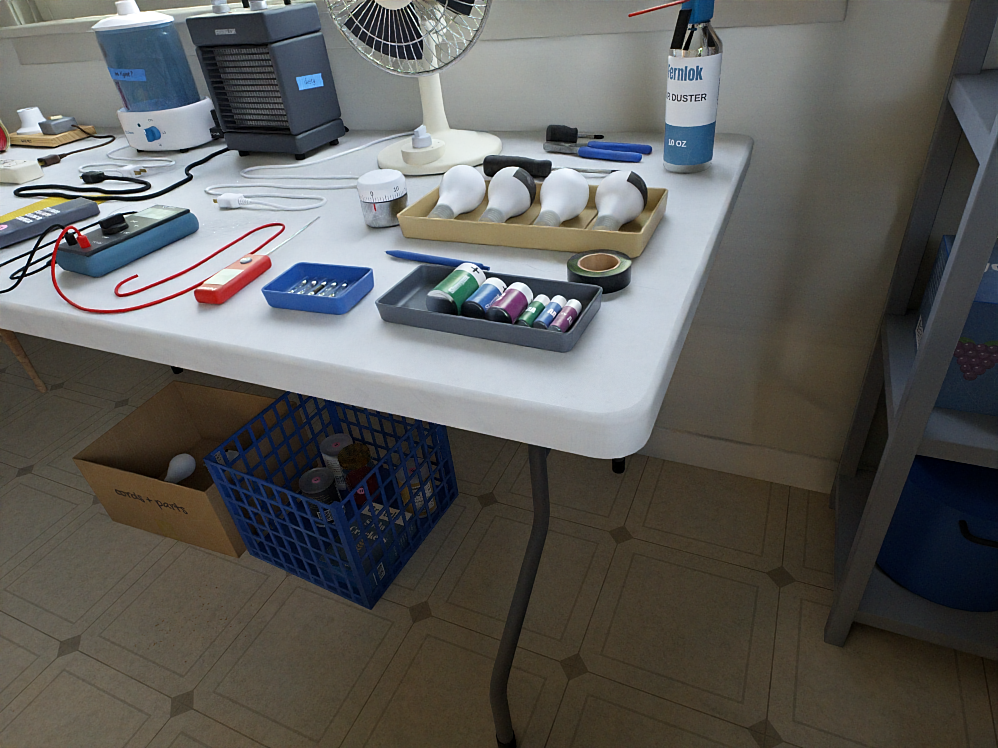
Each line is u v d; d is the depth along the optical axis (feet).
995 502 2.899
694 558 4.036
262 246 2.618
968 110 2.362
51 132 4.741
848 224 3.388
